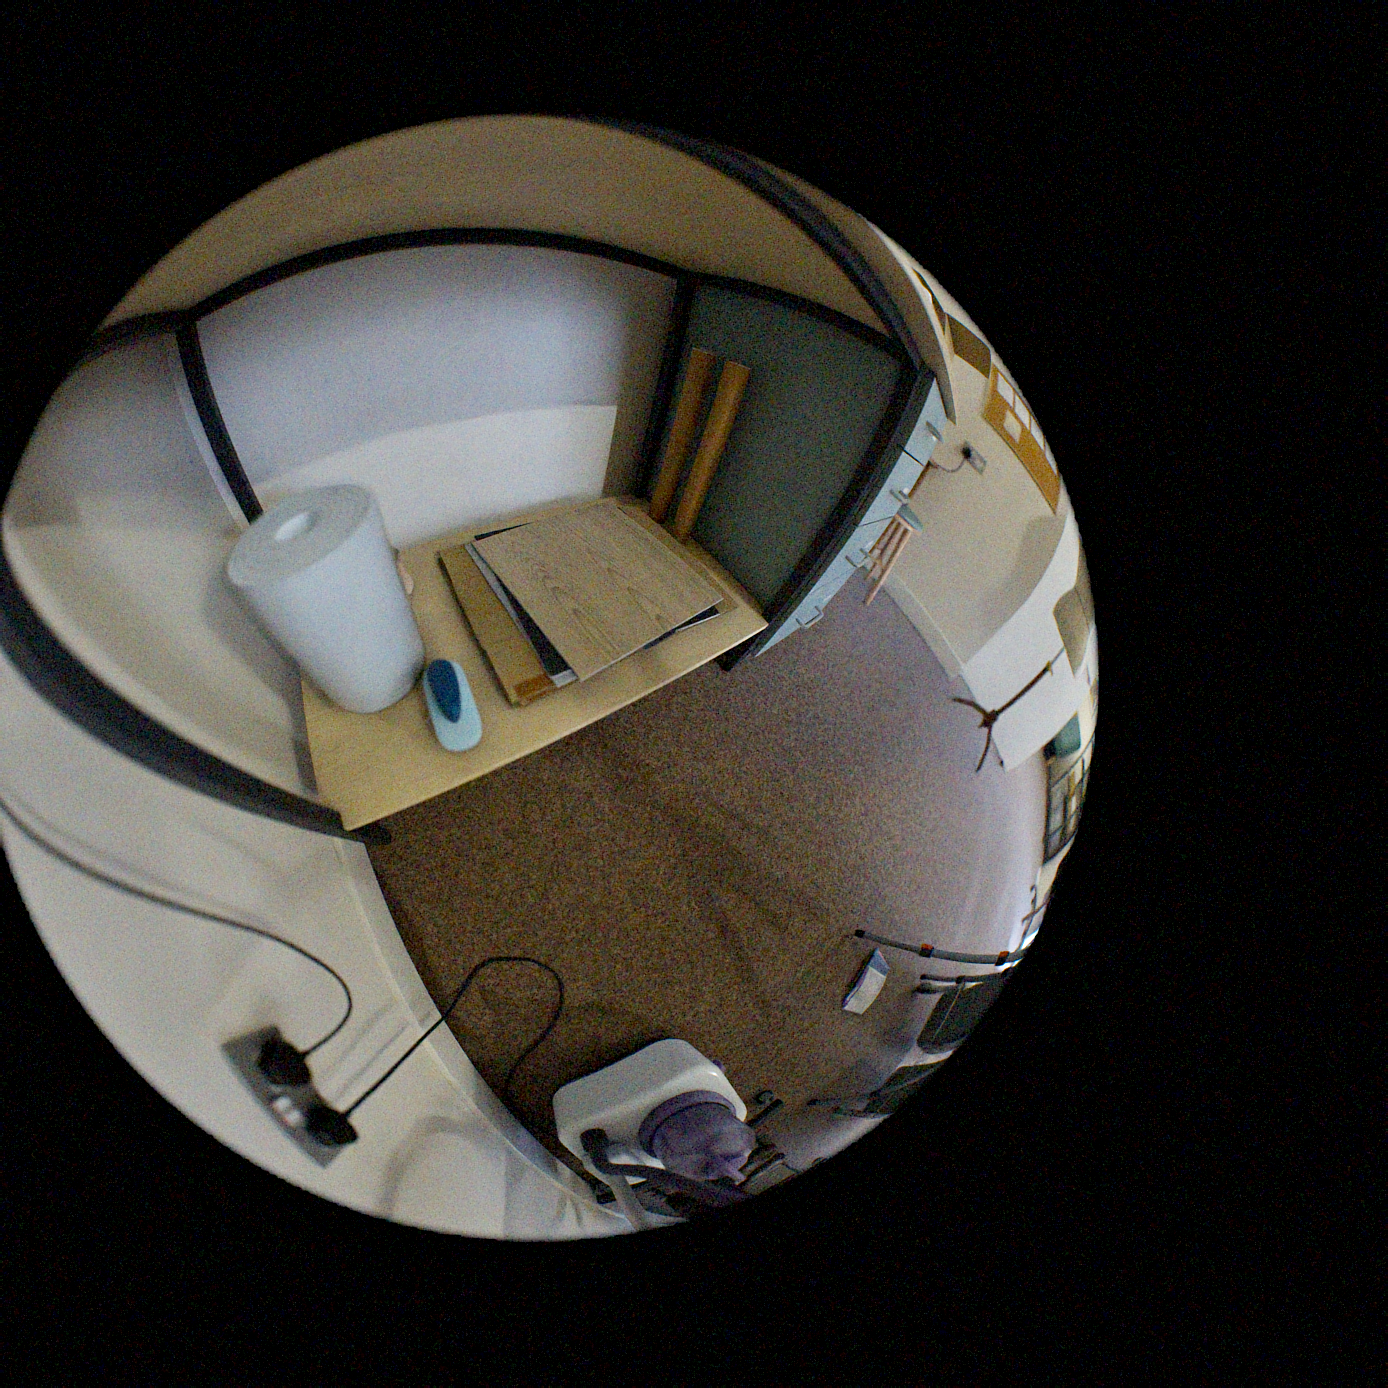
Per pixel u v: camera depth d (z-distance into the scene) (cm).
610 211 13.6
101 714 9.1
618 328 49.5
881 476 31.9
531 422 64.2
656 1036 40.7
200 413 24.9
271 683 50.6
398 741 49.7
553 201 12.3
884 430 25.4
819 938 47.9
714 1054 36.3
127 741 11.4
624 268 36.1
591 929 53.8
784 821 64.2
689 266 30.1
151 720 14.1
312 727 49.7
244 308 17.8
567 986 47.6
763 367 39.7
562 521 73.8
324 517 32.0
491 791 67.6
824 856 58.7
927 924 40.0
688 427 58.6
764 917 52.9
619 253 29.6
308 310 25.3
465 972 48.3
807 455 43.2
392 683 49.2
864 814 63.3
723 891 56.8
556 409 63.6
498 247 27.9
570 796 67.7
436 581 67.5
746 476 58.2
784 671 86.7
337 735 49.4
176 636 26.2
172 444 23.8
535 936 52.9
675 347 51.2
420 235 19.4
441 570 69.3
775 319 30.1
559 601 60.4
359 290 26.7
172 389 19.5
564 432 69.7
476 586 63.4
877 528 50.5
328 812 39.5
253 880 25.5
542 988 47.3
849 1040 27.5
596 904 56.4
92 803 8.9
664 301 44.6
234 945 17.1
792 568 58.1
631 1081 28.7
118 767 13.1
